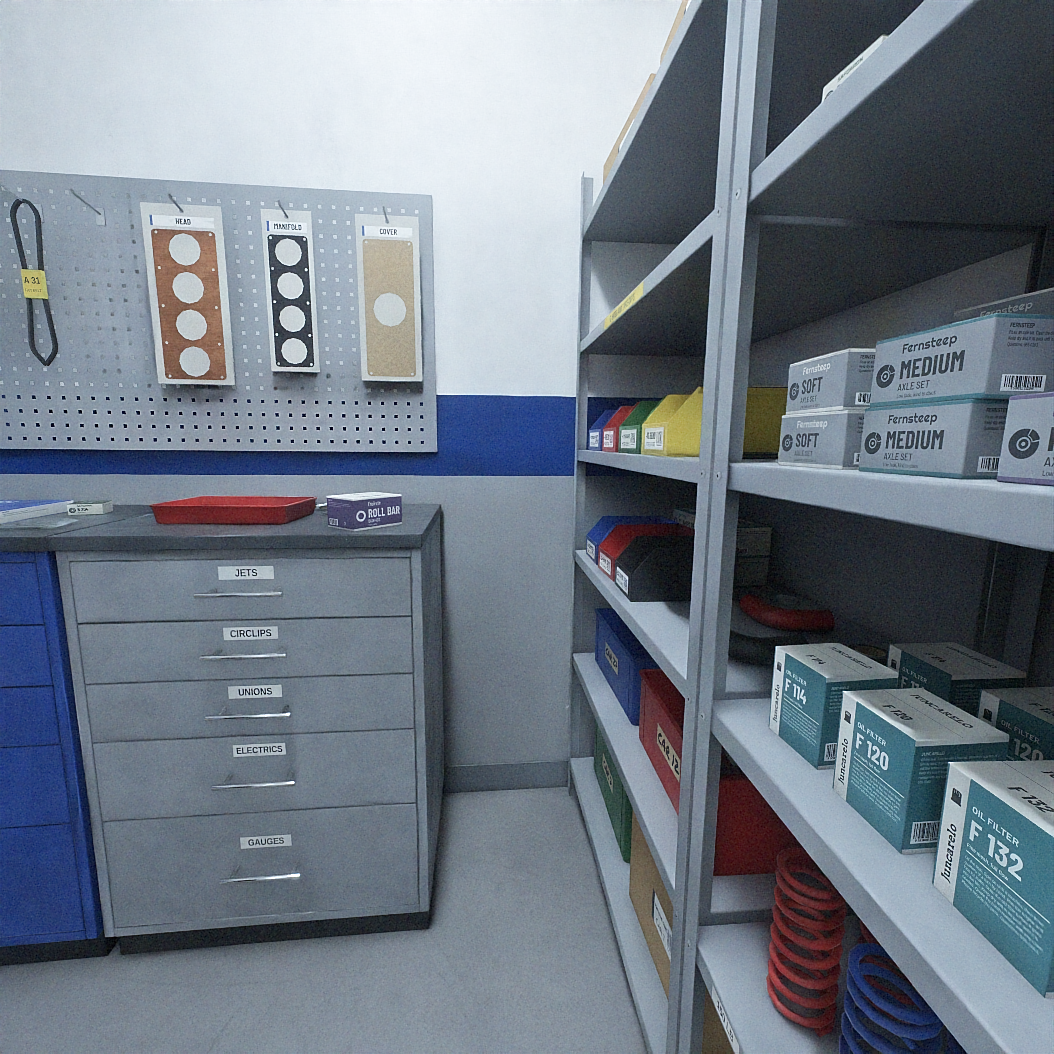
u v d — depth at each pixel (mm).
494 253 1523
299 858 1190
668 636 928
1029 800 355
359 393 1529
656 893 1062
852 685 543
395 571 1107
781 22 734
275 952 1225
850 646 842
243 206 1427
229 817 1159
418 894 1234
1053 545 274
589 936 1268
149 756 1121
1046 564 679
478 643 1705
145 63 1376
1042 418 313
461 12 1422
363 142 1448
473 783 1775
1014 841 347
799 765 561
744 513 1469
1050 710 476
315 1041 1047
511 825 1628
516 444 1615
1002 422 360
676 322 1148
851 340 1046
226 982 1159
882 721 459
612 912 1203
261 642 1105
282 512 1179
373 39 1413
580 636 1715
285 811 1170
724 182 625
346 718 1148
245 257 1447
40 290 1370
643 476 1668
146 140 1402
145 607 1072
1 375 1439
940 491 339
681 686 778
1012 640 721
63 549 1029
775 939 640
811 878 839
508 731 1763
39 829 1125
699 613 701
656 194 1235
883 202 576
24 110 1368
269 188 1426
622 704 1353
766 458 803
